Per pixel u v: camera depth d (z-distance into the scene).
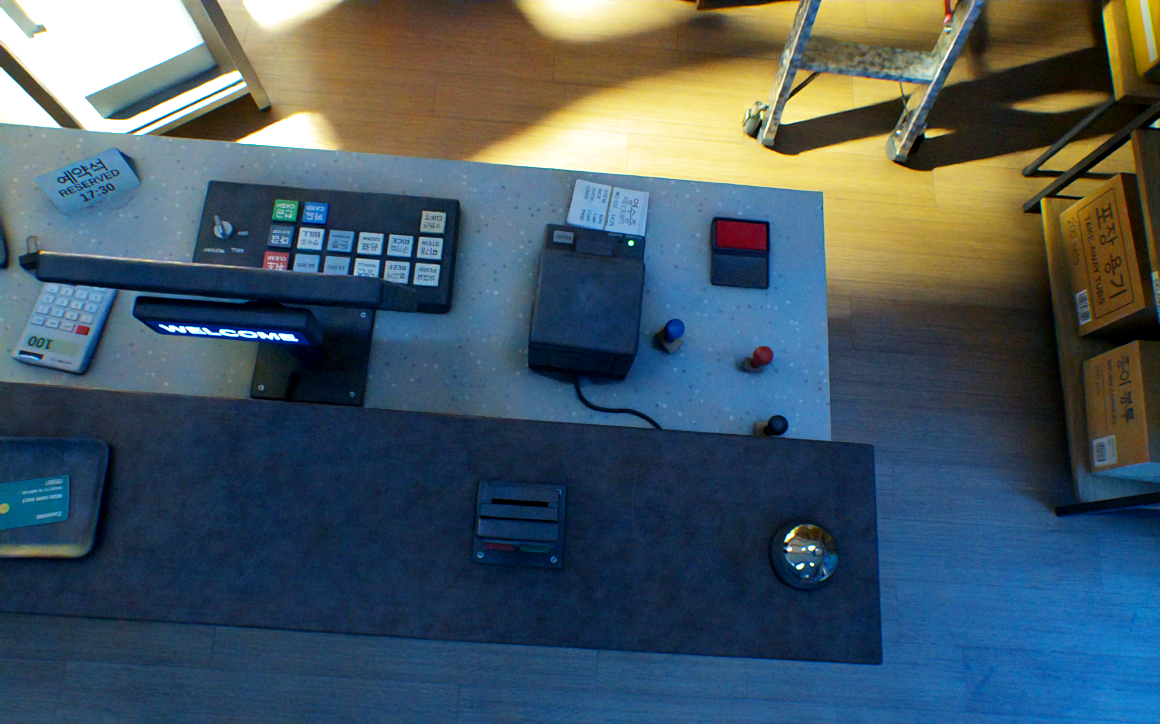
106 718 1.823
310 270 1.163
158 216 1.217
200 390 1.146
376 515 0.968
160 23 2.054
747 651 0.950
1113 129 2.446
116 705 1.832
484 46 2.387
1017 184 2.370
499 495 0.820
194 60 2.078
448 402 1.164
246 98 2.289
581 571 0.964
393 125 2.294
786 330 1.228
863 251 2.276
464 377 1.176
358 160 1.264
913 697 1.946
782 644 0.955
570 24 2.428
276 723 1.842
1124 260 1.976
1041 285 2.281
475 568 0.958
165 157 1.245
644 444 1.013
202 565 0.939
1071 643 2.006
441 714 1.870
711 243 1.262
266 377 1.146
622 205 1.253
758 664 1.945
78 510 0.944
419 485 0.981
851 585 0.980
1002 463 2.126
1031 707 1.956
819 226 1.282
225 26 1.937
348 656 1.893
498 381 1.178
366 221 1.197
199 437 0.980
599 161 2.302
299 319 0.818
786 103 2.398
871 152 2.368
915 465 2.109
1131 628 2.026
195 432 0.982
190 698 1.846
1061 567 2.058
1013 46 2.510
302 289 0.785
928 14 2.524
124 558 0.936
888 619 1.994
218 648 1.879
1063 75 2.491
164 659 1.865
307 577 0.943
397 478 0.982
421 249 1.183
